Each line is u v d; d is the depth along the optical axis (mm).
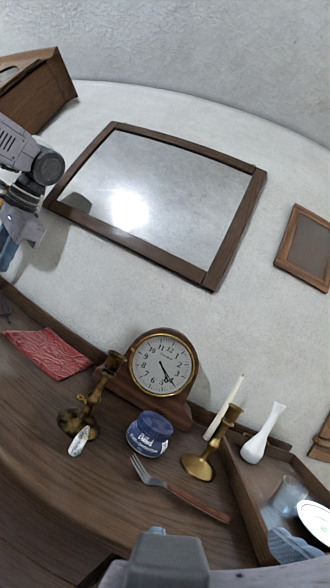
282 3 339
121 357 340
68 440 253
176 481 263
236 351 622
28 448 196
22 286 734
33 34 762
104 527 137
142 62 832
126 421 390
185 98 928
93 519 142
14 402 261
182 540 53
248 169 752
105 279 713
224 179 759
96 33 715
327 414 533
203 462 316
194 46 654
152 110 916
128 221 744
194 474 290
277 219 718
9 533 135
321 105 623
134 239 712
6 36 781
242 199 723
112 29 676
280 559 62
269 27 446
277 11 375
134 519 163
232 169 769
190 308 667
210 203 737
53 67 755
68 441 251
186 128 863
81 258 740
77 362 535
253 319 642
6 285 702
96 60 896
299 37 425
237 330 638
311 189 740
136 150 830
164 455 326
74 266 734
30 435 219
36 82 744
